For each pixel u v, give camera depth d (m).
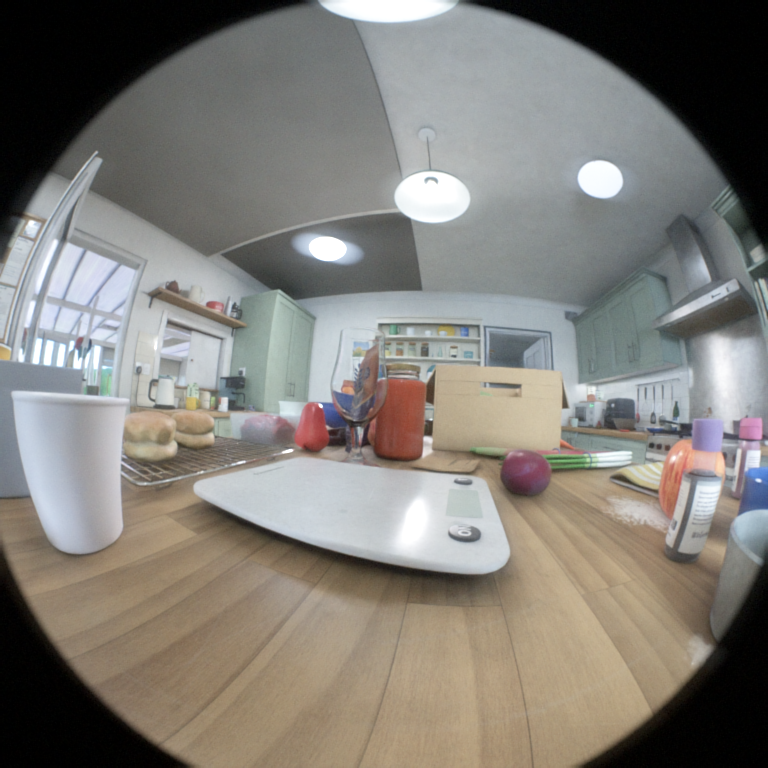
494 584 0.095
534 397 0.499
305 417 0.435
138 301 1.170
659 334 1.048
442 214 0.880
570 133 0.467
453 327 2.769
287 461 0.270
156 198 0.805
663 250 0.866
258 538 0.127
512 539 0.140
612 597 0.059
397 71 0.369
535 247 1.610
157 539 0.090
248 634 0.055
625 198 0.685
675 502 0.089
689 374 0.900
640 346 1.308
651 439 0.984
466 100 0.499
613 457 0.307
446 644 0.061
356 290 2.867
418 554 0.101
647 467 0.214
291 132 0.689
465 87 0.417
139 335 1.243
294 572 0.101
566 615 0.061
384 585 0.099
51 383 0.064
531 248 1.639
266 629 0.060
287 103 0.488
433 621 0.074
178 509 0.134
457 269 2.224
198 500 0.159
